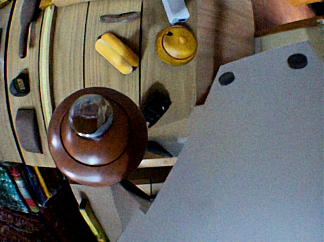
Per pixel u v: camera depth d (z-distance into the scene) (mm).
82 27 292
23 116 304
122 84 370
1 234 311
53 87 328
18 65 270
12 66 263
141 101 395
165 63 373
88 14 281
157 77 382
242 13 1058
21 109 310
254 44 1196
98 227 456
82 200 410
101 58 335
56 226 741
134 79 372
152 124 362
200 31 1080
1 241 269
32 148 334
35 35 257
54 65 308
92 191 418
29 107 325
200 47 1132
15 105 307
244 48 1198
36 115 339
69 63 319
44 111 323
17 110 305
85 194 417
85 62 329
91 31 302
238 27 1111
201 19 1040
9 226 407
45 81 298
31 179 564
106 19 293
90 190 415
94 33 306
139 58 357
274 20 1122
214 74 1238
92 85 354
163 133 77
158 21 328
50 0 203
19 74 281
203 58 1171
